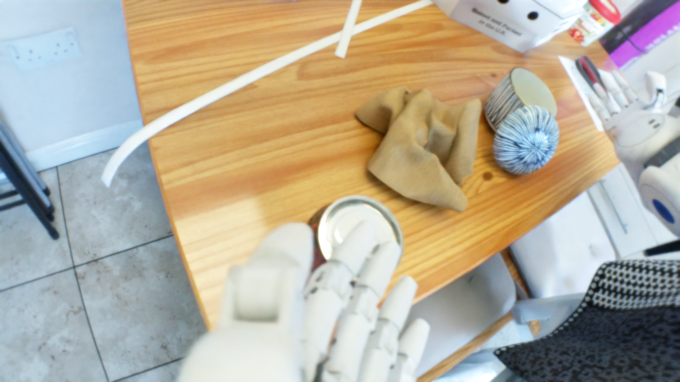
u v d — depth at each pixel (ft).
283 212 1.034
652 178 0.835
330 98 1.261
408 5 1.678
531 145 1.256
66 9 1.839
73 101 2.573
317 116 1.211
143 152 3.436
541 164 1.318
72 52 2.126
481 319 2.034
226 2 1.320
